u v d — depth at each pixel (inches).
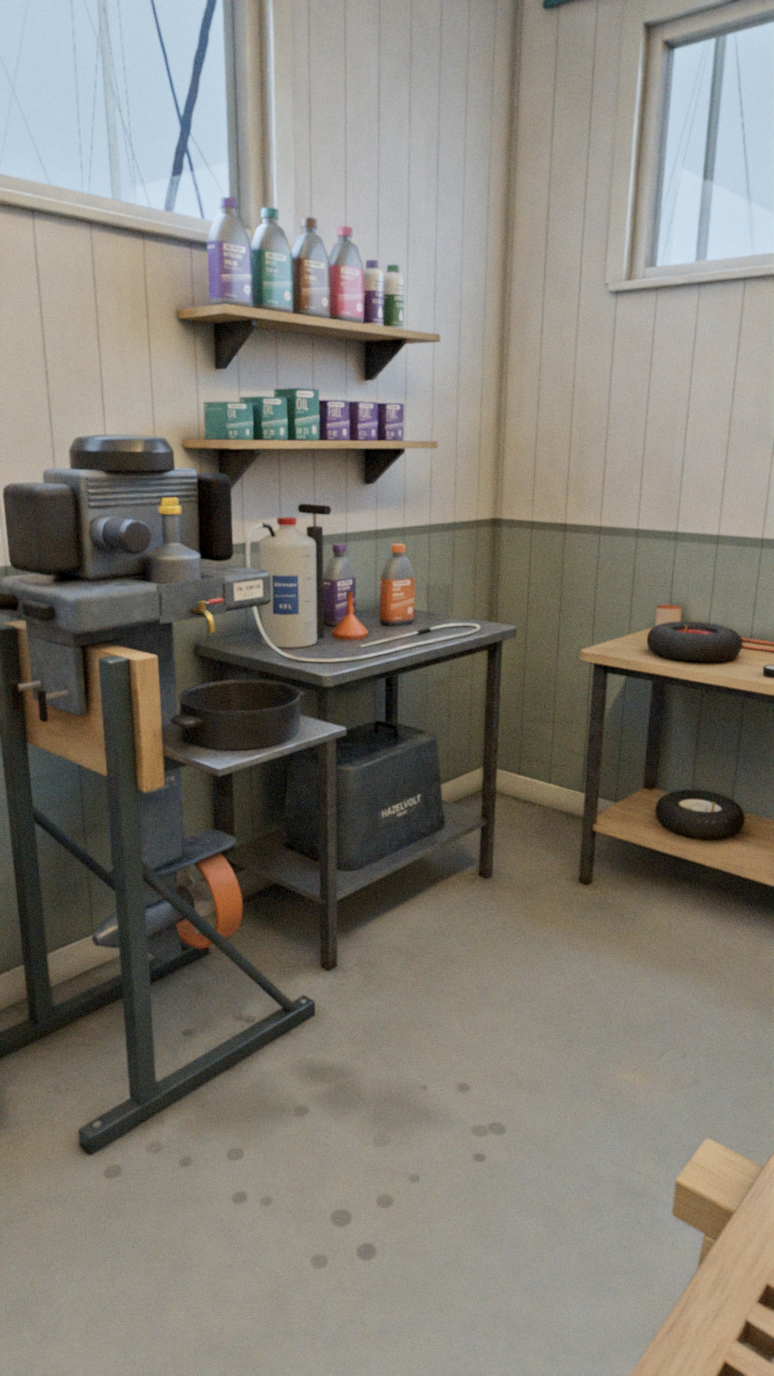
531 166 119.93
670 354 112.69
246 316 86.08
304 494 105.14
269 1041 83.01
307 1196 66.59
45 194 78.92
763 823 112.21
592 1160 70.18
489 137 117.98
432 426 119.77
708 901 109.56
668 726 122.19
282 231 88.19
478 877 114.85
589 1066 80.60
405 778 103.31
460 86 112.33
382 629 104.68
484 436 128.47
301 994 90.47
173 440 90.86
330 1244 62.69
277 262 88.23
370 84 101.64
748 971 95.27
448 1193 66.98
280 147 93.68
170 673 76.01
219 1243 62.70
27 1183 67.57
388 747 103.36
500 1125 73.60
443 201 113.71
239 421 88.20
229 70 93.12
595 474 122.18
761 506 109.05
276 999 83.45
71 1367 54.44
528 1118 74.39
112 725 64.93
